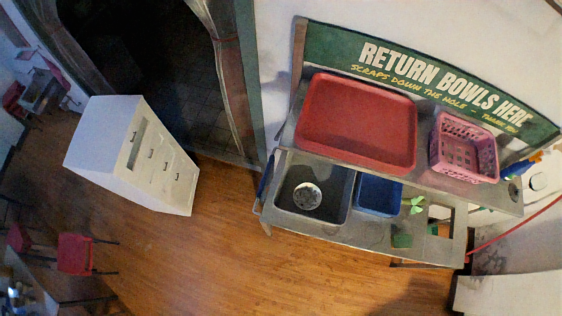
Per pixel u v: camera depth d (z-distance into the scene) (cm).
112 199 181.8
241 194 189.3
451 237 98.4
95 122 92.6
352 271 167.3
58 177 186.2
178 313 149.3
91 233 167.9
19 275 82.6
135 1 310.9
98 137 89.5
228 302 155.6
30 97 135.4
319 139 66.0
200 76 237.5
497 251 134.7
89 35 251.1
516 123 59.3
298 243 175.4
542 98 47.6
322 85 73.8
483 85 54.3
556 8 24.0
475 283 132.5
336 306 156.5
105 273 139.7
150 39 264.9
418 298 157.2
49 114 217.8
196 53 252.0
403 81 66.2
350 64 67.6
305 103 68.6
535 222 105.1
